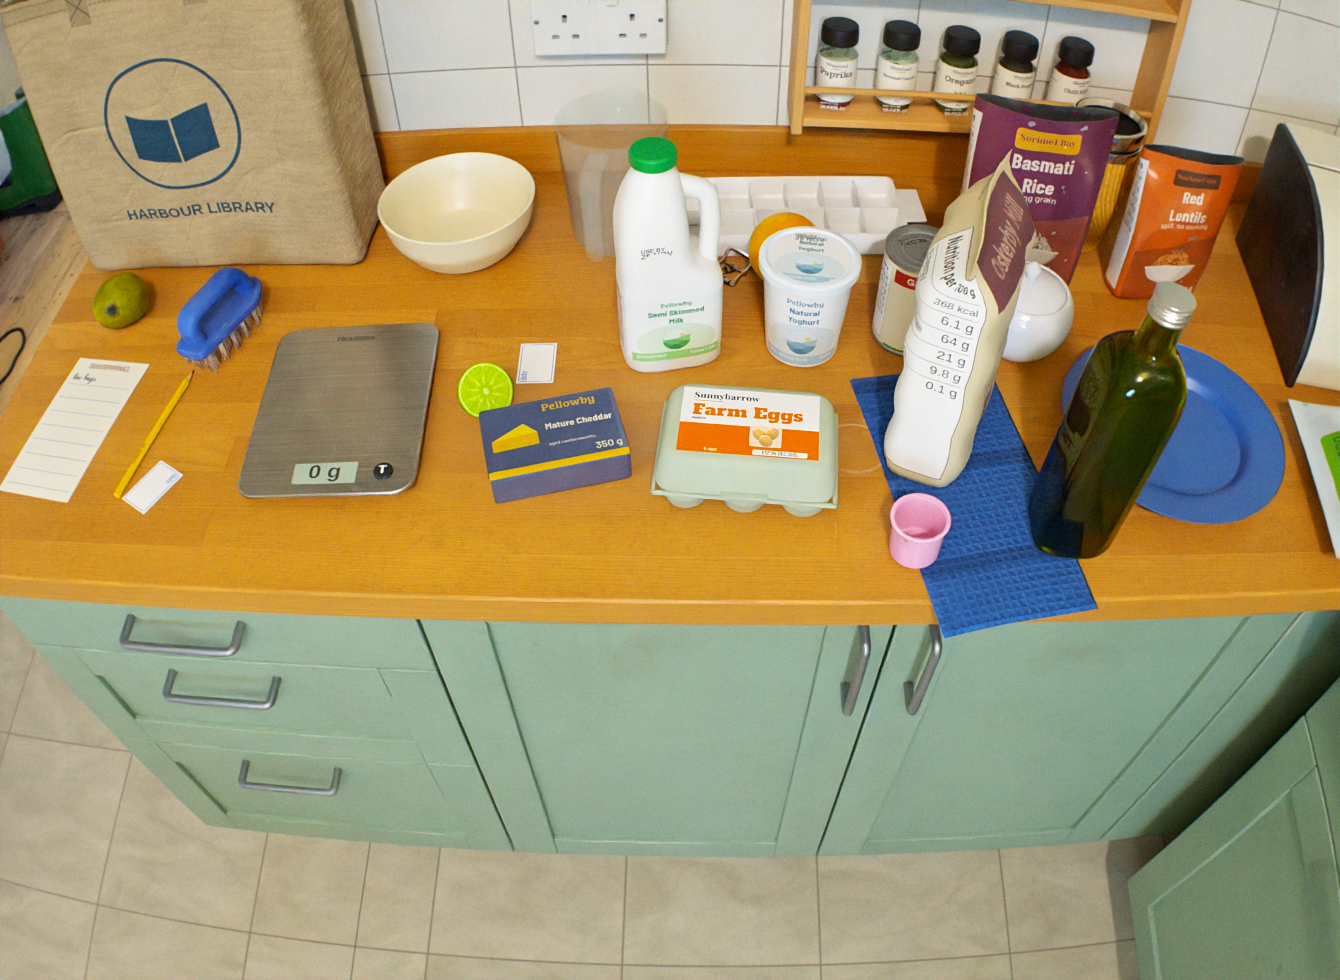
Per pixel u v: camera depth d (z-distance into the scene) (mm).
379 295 1080
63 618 975
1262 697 1064
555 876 1571
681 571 852
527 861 1587
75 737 1703
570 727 1124
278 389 968
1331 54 1015
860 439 941
